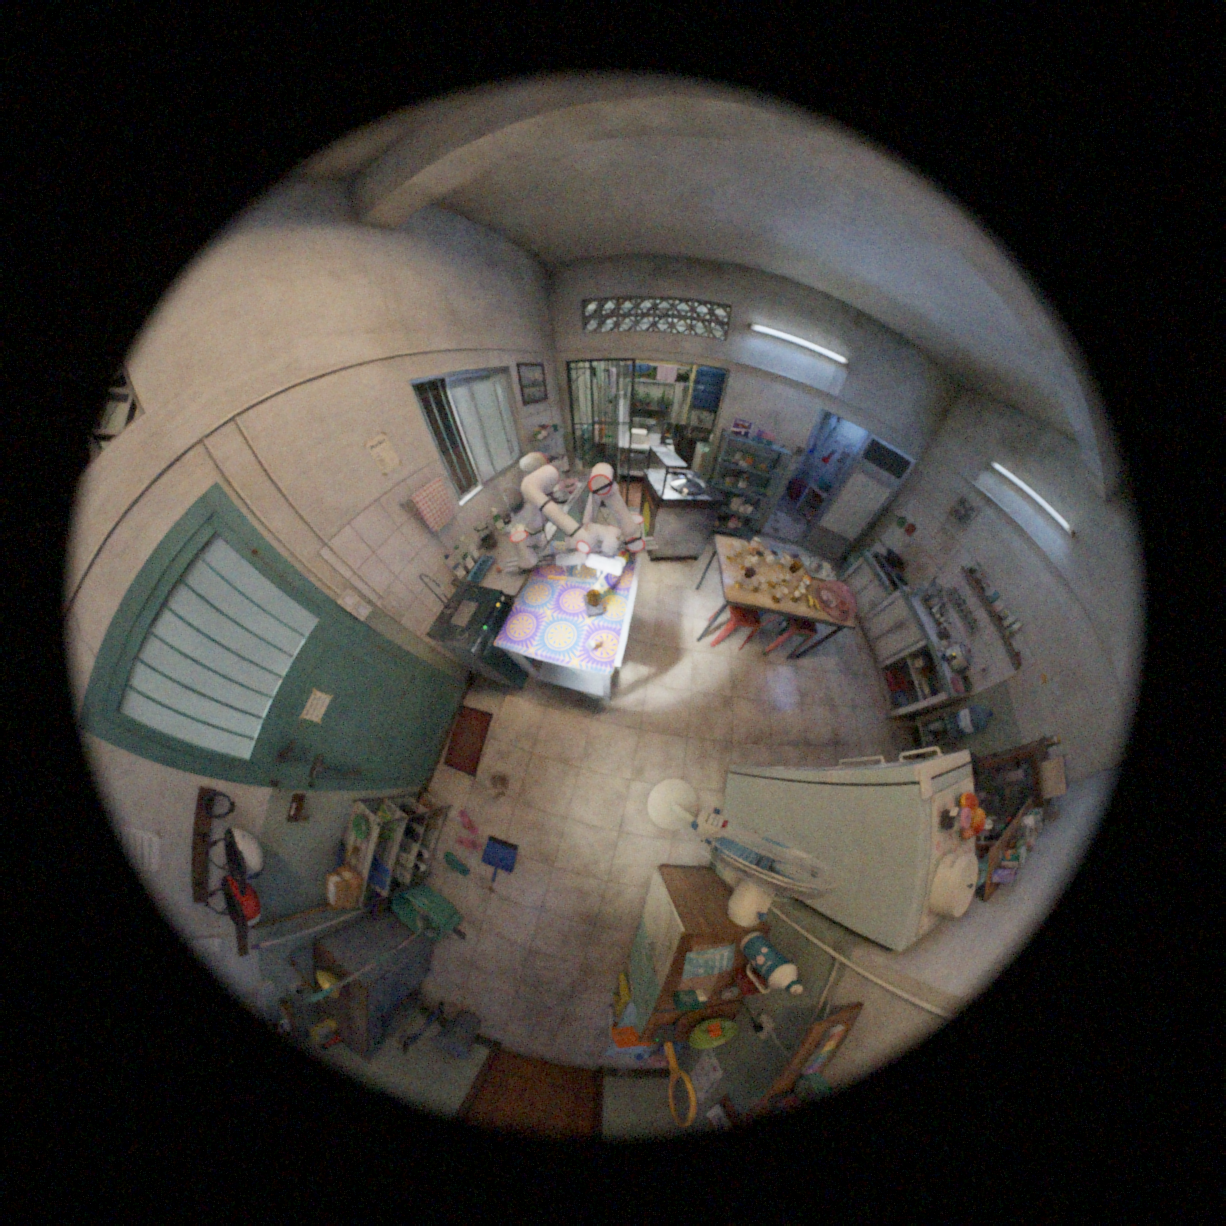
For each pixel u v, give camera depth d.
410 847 0.755
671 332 1.355
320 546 0.541
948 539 0.943
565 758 1.459
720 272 0.703
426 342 0.582
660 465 4.179
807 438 1.765
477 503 1.487
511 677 1.515
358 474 0.620
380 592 0.875
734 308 0.972
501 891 0.818
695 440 4.671
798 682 1.713
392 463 0.768
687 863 0.967
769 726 1.512
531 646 1.081
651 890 0.802
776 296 0.715
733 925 0.364
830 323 0.680
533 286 0.906
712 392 3.227
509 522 1.814
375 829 0.554
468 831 1.071
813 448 3.409
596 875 0.947
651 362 3.381
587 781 1.361
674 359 1.583
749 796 0.967
